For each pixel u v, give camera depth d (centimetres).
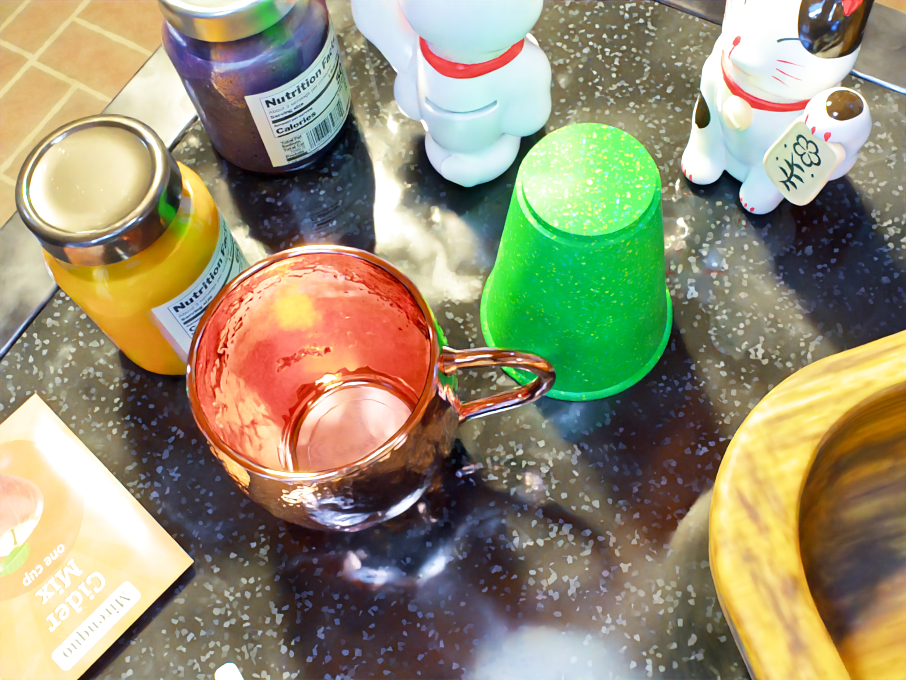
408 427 30.0
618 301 34.8
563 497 38.5
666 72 47.1
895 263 41.8
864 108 33.3
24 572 38.1
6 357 43.2
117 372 42.5
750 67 35.8
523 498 38.7
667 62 47.3
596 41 48.2
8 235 46.0
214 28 37.6
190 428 41.1
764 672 28.6
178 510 39.6
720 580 30.0
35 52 175.5
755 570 29.8
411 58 41.2
